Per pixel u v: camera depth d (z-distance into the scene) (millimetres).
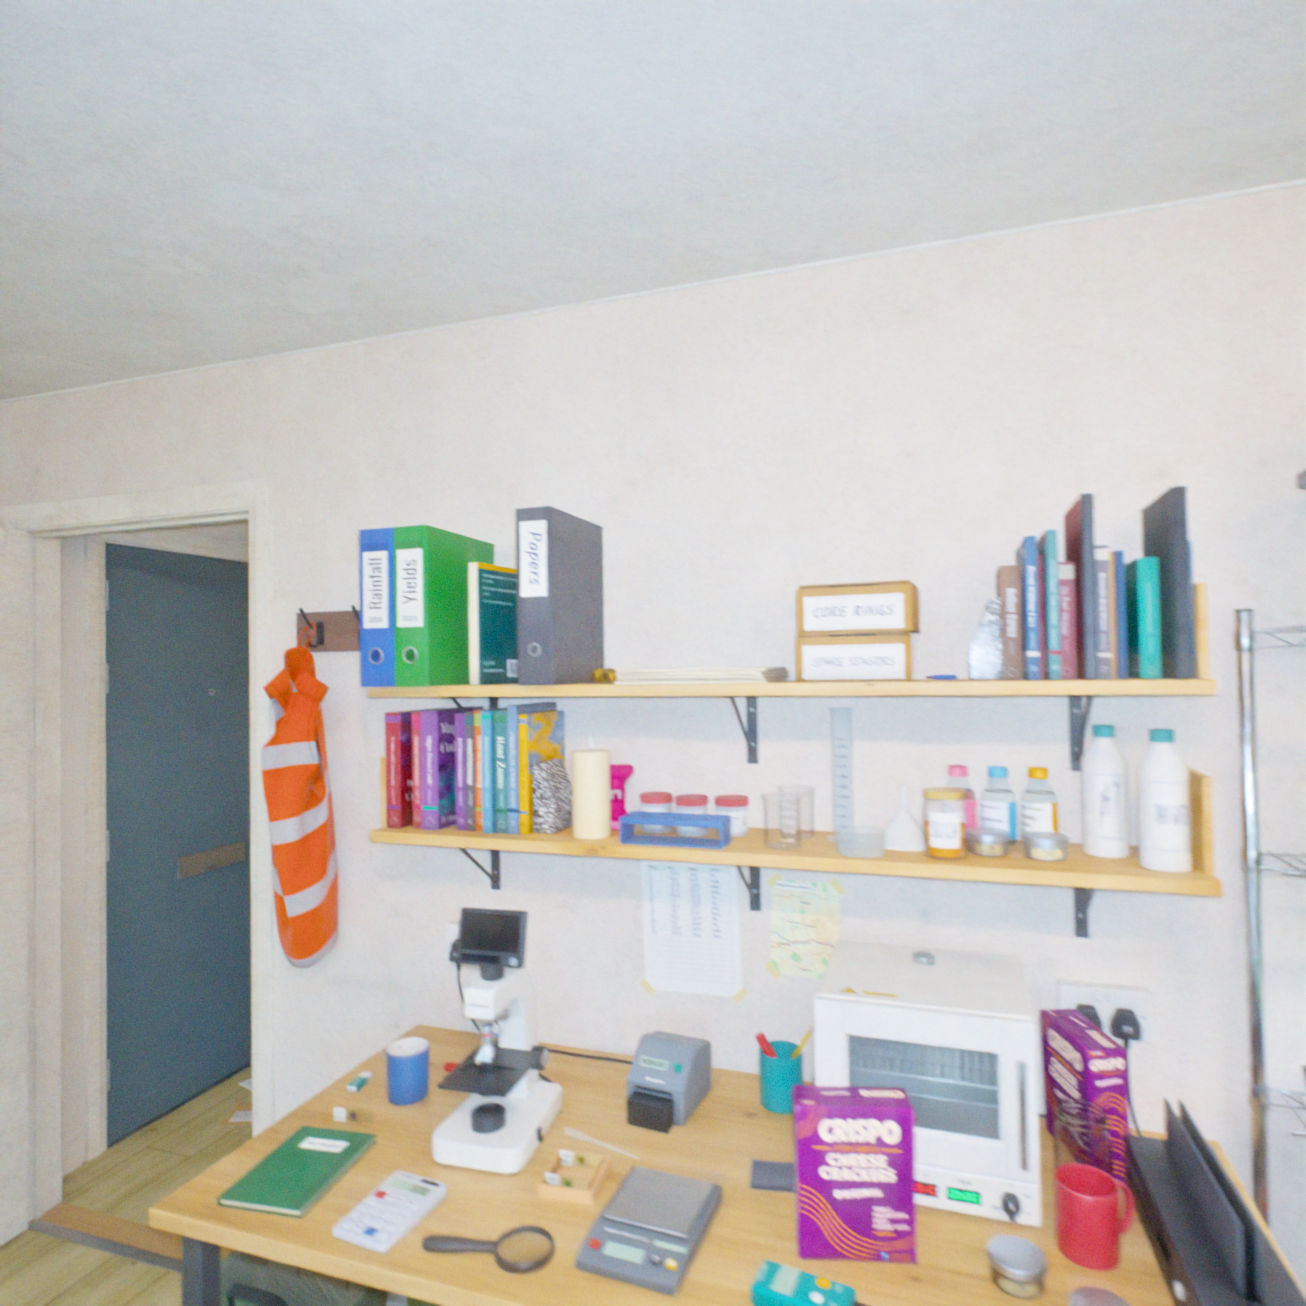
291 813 1903
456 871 1953
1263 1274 1007
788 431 1714
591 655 1764
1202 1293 978
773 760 1715
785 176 1394
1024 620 1403
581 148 1311
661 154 1329
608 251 1637
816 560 1692
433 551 1677
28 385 2342
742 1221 1246
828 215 1518
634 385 1825
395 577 1675
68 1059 2685
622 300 1837
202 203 1448
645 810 1677
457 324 1966
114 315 1894
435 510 1985
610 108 1218
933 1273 1134
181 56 1102
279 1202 1286
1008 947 1566
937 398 1621
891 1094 1190
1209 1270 1015
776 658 1716
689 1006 1766
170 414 2260
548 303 1866
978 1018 1238
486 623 1721
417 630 1656
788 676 1662
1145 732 1498
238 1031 3328
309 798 1956
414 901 1989
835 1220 1155
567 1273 1144
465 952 1465
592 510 1853
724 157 1340
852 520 1670
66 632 2708
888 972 1422
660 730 1795
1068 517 1476
